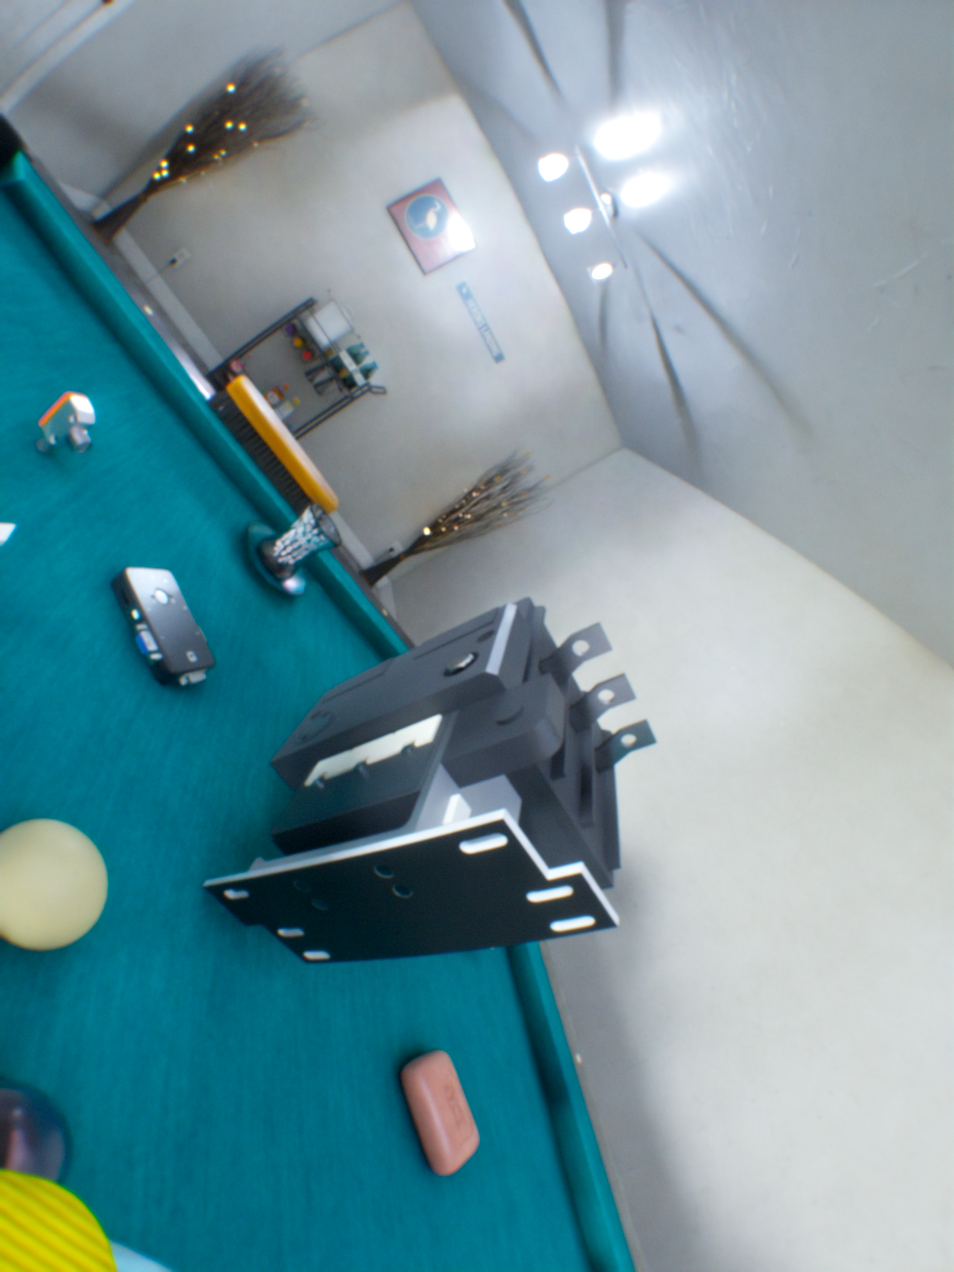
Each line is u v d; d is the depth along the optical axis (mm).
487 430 3554
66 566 302
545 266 2923
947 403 993
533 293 3023
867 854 1278
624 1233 372
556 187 2159
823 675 1755
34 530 285
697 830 1644
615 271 2250
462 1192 296
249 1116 210
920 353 989
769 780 1619
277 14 1459
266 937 307
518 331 3165
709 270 1608
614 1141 1096
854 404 1346
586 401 3539
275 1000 281
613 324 2670
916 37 457
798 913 1287
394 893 237
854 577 1847
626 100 1295
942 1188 621
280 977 296
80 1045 162
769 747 1698
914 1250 559
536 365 3326
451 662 330
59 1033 158
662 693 2117
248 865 332
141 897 239
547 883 210
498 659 308
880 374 1168
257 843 353
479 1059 441
